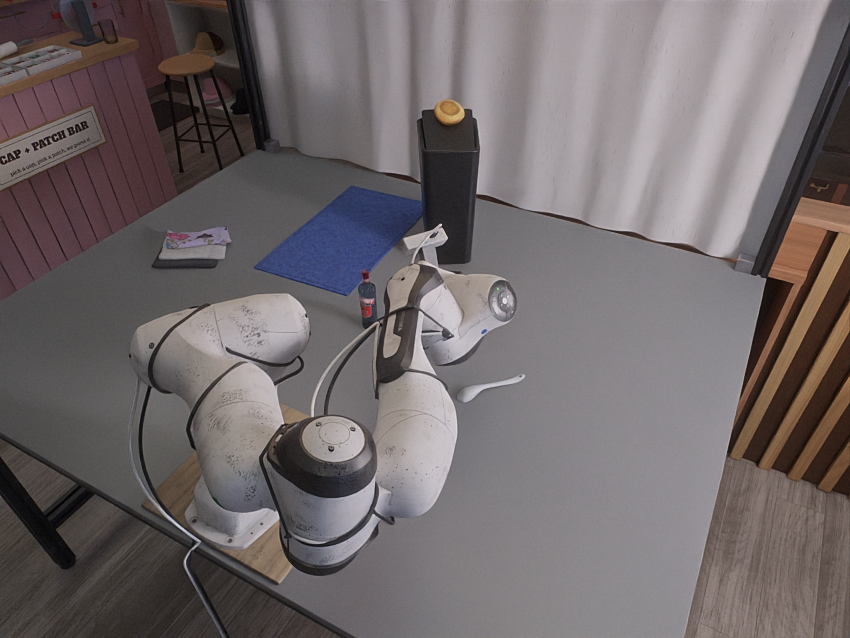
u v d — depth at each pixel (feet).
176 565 6.477
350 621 3.127
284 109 6.998
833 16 4.142
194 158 13.672
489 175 6.229
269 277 5.343
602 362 4.516
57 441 4.012
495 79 5.590
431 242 3.762
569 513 3.581
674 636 3.054
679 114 5.011
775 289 6.948
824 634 5.879
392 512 2.476
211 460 2.340
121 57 10.063
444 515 3.579
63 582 6.344
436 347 3.290
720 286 5.186
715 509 6.917
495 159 6.084
